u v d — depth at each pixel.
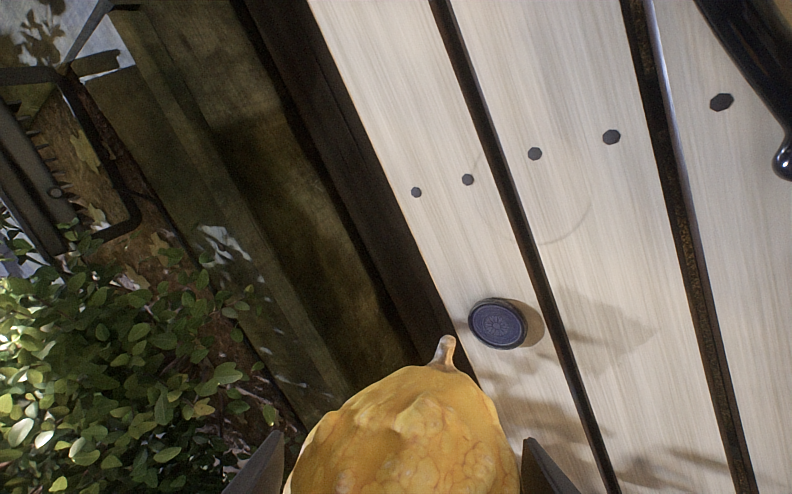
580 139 0.209
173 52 0.537
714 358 0.979
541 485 0.091
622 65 0.186
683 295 0.222
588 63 0.192
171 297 0.538
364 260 0.785
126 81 0.501
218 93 0.583
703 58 0.172
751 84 0.158
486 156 0.238
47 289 0.377
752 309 0.210
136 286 0.804
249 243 0.552
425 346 0.781
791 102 0.152
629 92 0.190
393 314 0.828
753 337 0.216
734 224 0.195
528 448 0.100
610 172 0.210
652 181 0.203
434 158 0.254
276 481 0.098
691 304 0.224
